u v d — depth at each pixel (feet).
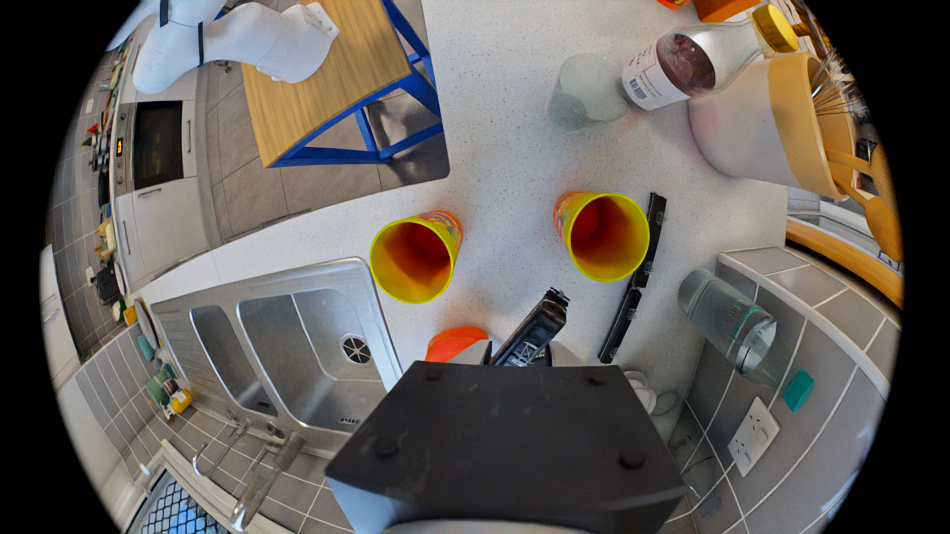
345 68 1.310
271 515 1.313
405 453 0.173
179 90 2.428
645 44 0.780
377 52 1.265
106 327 1.822
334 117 1.480
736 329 0.714
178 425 2.057
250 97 1.375
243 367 2.307
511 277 1.258
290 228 1.282
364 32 1.206
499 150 1.070
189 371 2.170
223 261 1.421
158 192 2.669
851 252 0.418
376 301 1.362
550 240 1.181
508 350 0.576
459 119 1.038
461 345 1.183
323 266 1.326
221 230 4.605
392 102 3.534
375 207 1.205
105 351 1.246
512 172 1.098
